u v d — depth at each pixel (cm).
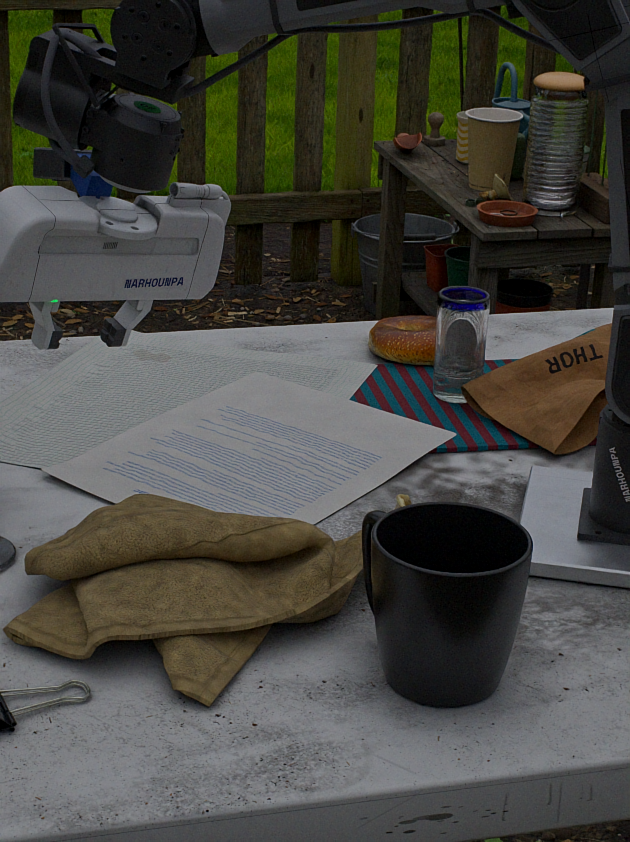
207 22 109.0
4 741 93.5
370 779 91.3
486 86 397.1
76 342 154.1
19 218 111.9
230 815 88.5
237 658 101.5
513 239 297.8
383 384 145.5
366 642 105.0
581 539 116.4
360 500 124.5
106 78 112.5
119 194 381.9
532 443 134.4
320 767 92.2
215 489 124.8
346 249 403.7
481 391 138.9
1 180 372.8
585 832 206.5
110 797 88.9
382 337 150.7
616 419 113.9
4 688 98.6
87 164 114.4
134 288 121.3
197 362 149.3
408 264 376.9
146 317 380.3
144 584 104.5
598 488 117.0
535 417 134.9
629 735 96.2
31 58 113.1
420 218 394.3
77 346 153.2
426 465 130.7
